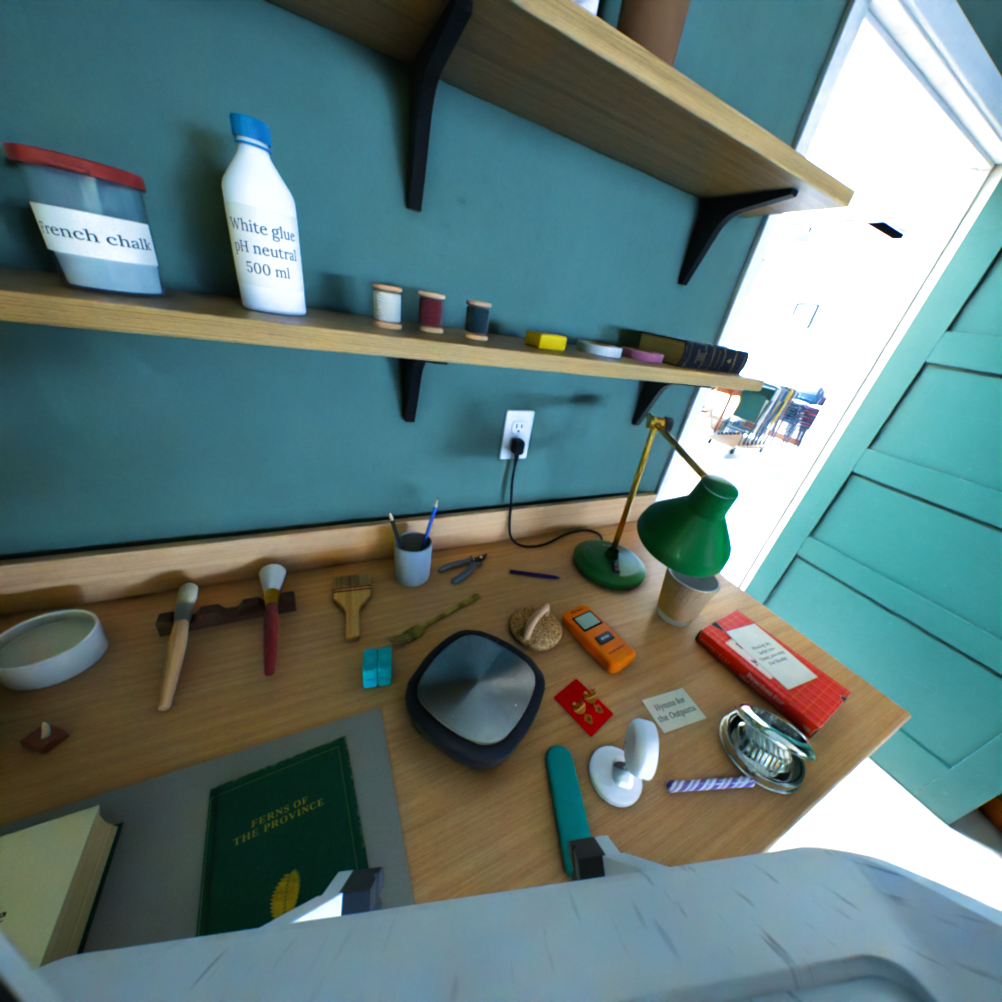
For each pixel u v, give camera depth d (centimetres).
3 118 36.9
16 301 30.1
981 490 123.4
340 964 7.2
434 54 40.5
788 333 663.5
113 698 48.0
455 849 40.6
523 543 94.3
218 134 43.4
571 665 64.2
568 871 39.8
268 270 40.7
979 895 121.2
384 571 76.9
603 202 66.3
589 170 62.7
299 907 10.6
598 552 90.5
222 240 47.8
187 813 39.3
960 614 131.1
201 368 53.3
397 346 44.3
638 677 64.4
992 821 141.8
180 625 54.8
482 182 57.0
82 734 44.1
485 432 79.4
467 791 45.5
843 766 56.4
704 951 6.8
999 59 90.5
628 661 65.0
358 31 42.4
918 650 141.5
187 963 7.5
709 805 48.6
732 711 61.5
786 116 73.5
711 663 69.9
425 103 45.9
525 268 66.1
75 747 42.9
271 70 42.7
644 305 81.0
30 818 37.1
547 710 56.4
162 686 48.5
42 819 37.2
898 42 80.6
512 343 59.0
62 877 30.9
